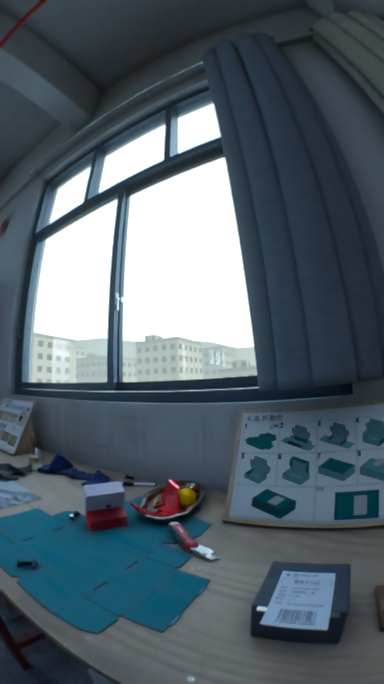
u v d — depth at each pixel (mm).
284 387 631
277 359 662
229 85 899
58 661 384
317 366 581
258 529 523
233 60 915
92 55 1499
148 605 271
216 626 227
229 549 448
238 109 841
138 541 479
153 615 248
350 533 426
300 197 660
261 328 724
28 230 1852
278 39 1022
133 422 1029
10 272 1845
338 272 609
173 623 233
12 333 1675
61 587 281
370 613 186
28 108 1886
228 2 1096
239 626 223
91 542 452
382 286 618
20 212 2028
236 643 189
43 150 2185
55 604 233
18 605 204
